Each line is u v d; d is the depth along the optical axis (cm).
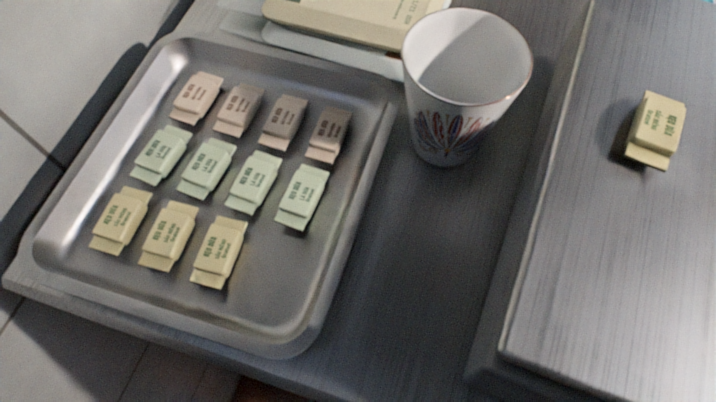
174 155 36.8
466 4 46.4
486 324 28.0
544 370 21.9
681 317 23.0
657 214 25.4
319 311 30.2
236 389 106.8
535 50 43.7
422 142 35.3
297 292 33.2
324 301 30.5
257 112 40.2
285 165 37.9
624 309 23.1
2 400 41.1
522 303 23.2
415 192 37.0
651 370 21.8
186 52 41.8
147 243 33.1
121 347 56.8
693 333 22.6
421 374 30.9
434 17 32.0
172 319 30.0
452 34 33.6
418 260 34.4
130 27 43.2
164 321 29.9
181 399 78.6
